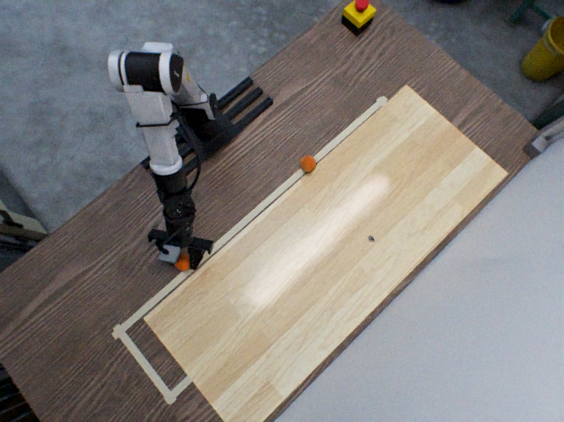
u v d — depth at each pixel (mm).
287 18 1997
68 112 1868
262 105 946
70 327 829
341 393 604
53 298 846
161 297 843
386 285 844
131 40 1972
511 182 884
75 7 2029
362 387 556
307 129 946
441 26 1973
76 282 854
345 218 885
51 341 822
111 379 801
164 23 1997
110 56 489
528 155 921
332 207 892
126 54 496
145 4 2030
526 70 1871
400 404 427
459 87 972
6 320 835
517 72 1898
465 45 1942
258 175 916
